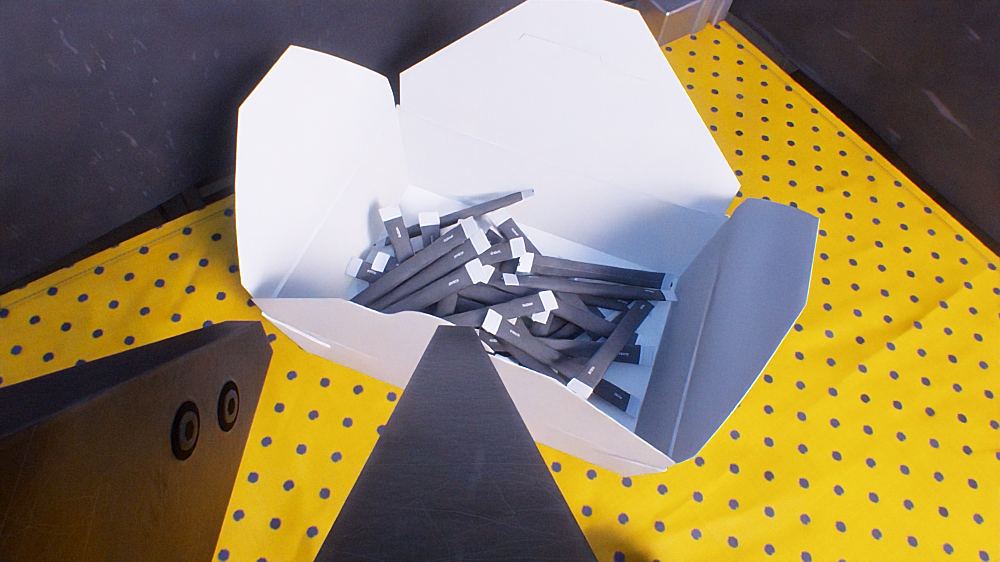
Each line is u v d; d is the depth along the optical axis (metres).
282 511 0.351
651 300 0.405
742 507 0.368
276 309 0.316
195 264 0.423
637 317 0.390
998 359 0.426
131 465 0.079
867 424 0.398
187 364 0.093
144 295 0.409
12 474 0.059
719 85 0.537
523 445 0.061
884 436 0.395
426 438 0.061
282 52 0.398
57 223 0.399
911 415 0.403
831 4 0.501
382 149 0.411
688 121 0.348
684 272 0.429
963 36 0.434
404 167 0.448
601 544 0.354
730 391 0.288
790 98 0.535
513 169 0.418
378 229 0.436
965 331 0.435
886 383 0.413
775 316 0.281
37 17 0.311
